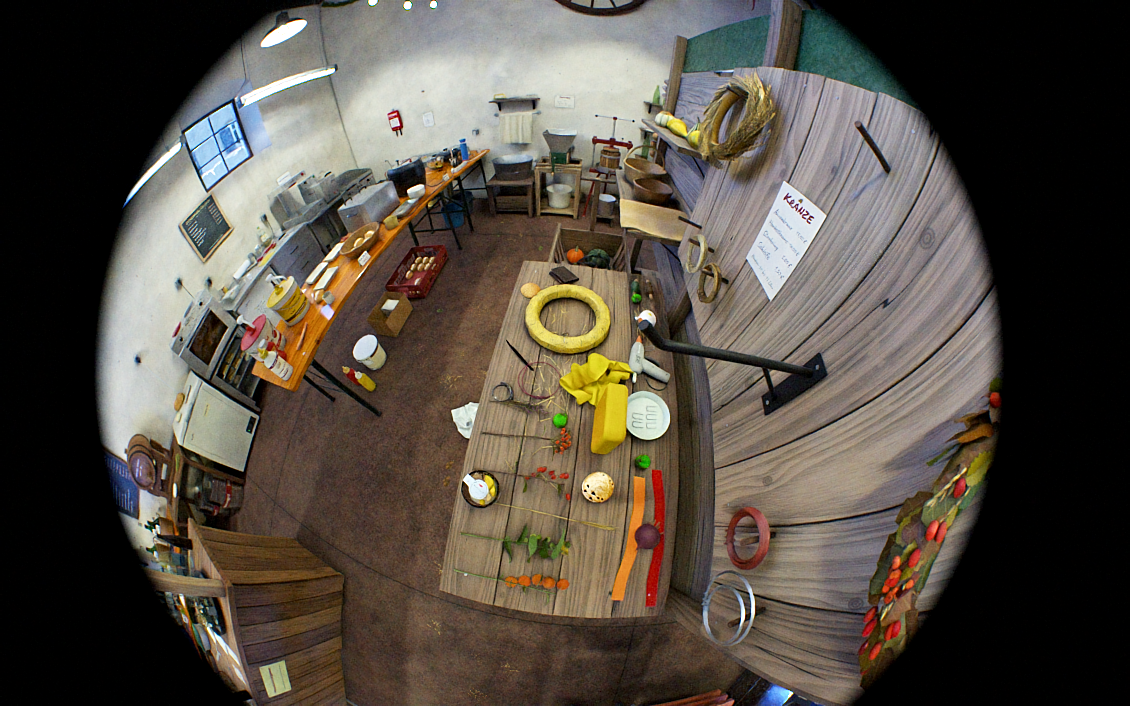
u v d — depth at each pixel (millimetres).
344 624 772
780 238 325
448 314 2006
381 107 1704
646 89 1529
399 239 2672
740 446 433
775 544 249
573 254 1795
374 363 1682
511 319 919
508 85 1679
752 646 160
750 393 431
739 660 167
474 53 1272
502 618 977
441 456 1453
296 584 574
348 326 1980
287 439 1410
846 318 195
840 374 207
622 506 613
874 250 123
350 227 1409
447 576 509
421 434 1517
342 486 1296
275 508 1102
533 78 1597
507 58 1364
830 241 204
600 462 675
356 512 1223
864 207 116
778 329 356
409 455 1445
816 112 113
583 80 1572
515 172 2318
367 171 2243
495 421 734
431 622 919
